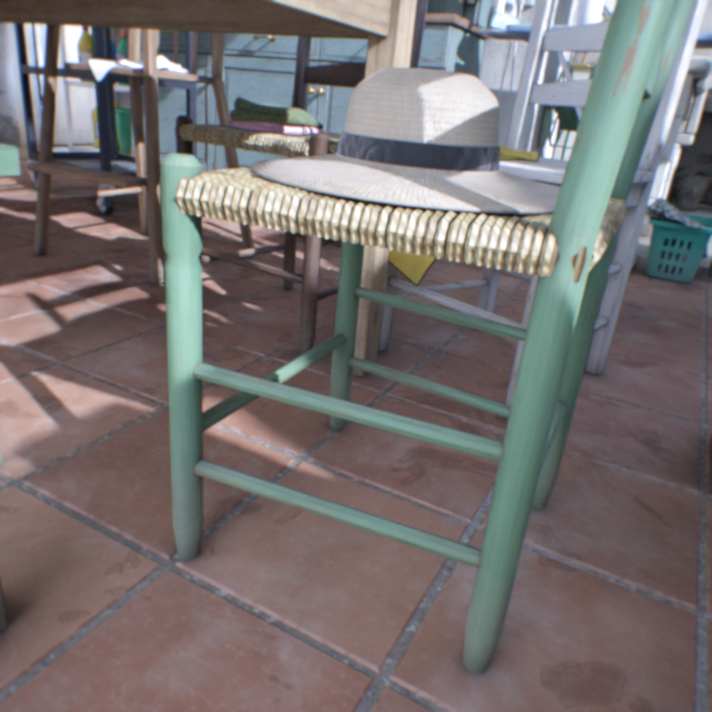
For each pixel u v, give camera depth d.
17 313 1.428
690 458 1.072
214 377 0.627
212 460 0.933
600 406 1.238
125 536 0.764
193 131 1.331
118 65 1.646
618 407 1.241
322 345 0.929
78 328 1.376
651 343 1.635
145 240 2.209
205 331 1.428
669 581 0.773
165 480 0.876
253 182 0.558
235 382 0.619
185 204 0.564
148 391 1.125
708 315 1.942
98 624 0.638
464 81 0.583
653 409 1.250
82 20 1.361
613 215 0.605
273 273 1.320
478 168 0.592
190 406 0.649
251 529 0.793
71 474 0.869
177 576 0.707
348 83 1.507
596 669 0.637
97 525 0.779
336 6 0.873
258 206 0.530
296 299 1.716
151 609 0.659
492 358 1.431
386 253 1.199
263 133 1.260
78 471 0.877
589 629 0.687
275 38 2.782
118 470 0.888
